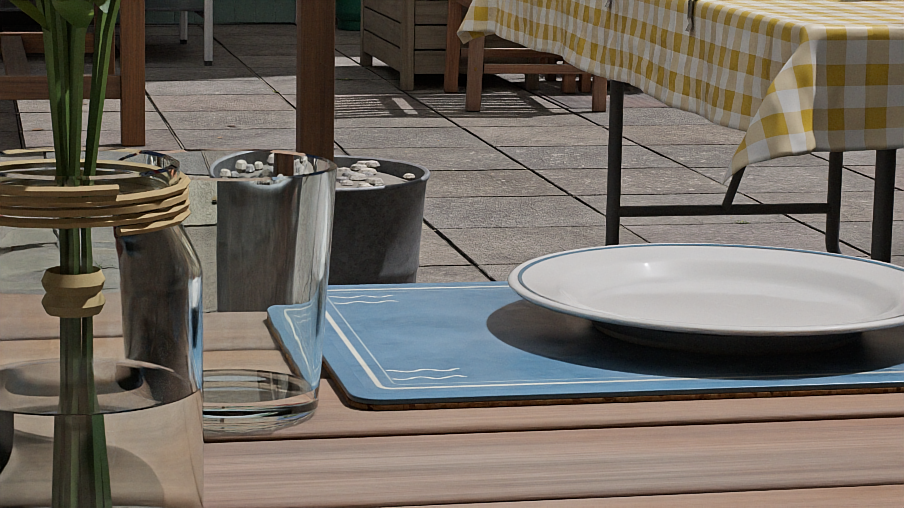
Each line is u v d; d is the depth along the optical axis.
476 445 0.812
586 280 1.022
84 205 0.623
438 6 8.443
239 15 11.136
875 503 0.749
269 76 8.873
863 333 0.980
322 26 4.114
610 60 3.352
